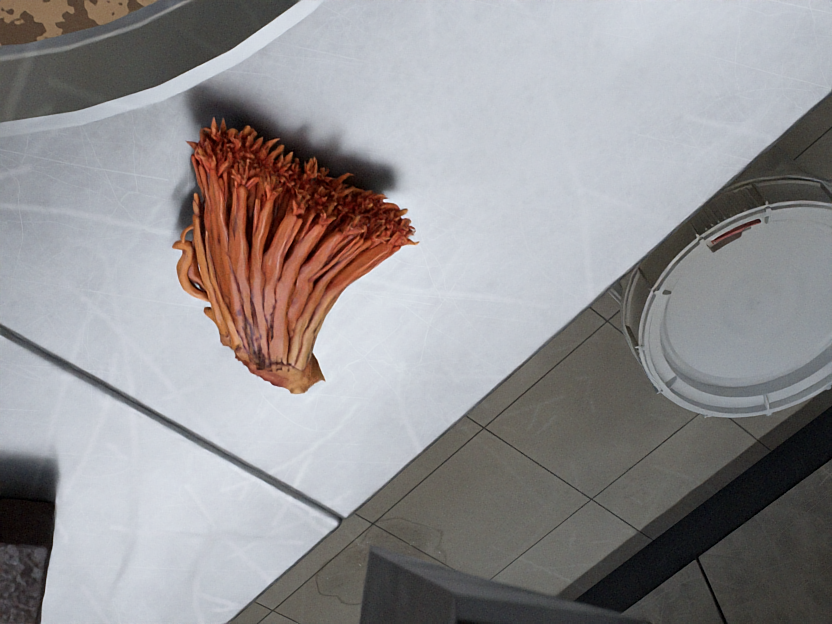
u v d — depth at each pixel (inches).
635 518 72.65
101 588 19.83
